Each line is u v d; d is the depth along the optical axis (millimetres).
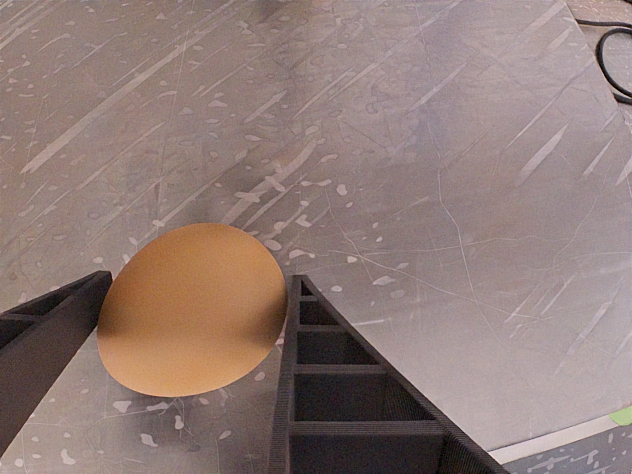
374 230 141
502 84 158
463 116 154
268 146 150
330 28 166
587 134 153
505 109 155
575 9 305
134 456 120
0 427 69
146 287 93
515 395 126
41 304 97
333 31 165
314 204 144
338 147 150
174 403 125
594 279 136
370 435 58
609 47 295
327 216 142
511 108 155
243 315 94
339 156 149
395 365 129
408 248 139
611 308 133
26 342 79
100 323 101
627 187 146
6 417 71
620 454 160
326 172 147
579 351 129
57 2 172
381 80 158
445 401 125
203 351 92
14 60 163
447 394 126
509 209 143
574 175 147
